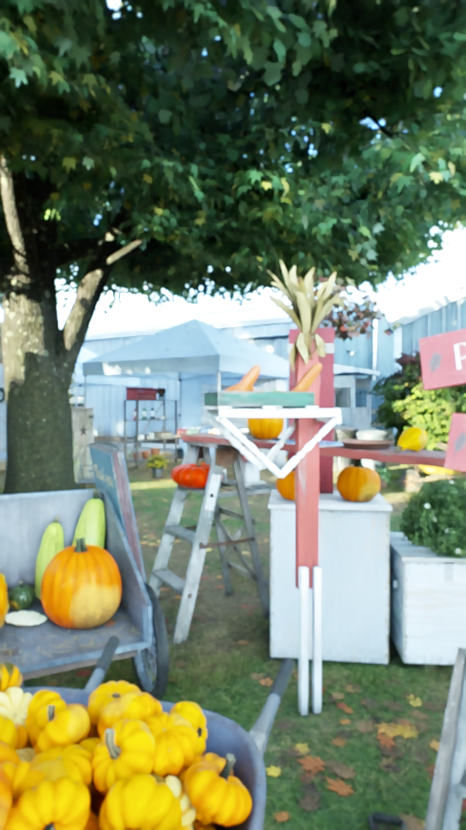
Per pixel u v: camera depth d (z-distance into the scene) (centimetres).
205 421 1191.5
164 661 211.5
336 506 259.1
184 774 86.6
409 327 1179.0
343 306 291.6
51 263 516.7
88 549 230.6
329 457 291.9
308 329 218.8
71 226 585.5
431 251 518.0
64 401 520.3
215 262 458.7
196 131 367.3
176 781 81.1
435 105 365.7
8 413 504.8
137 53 306.5
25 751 92.1
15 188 431.7
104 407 1788.7
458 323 1123.9
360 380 1666.6
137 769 78.5
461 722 138.4
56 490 502.1
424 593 255.1
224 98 392.4
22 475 494.7
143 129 303.9
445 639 254.9
